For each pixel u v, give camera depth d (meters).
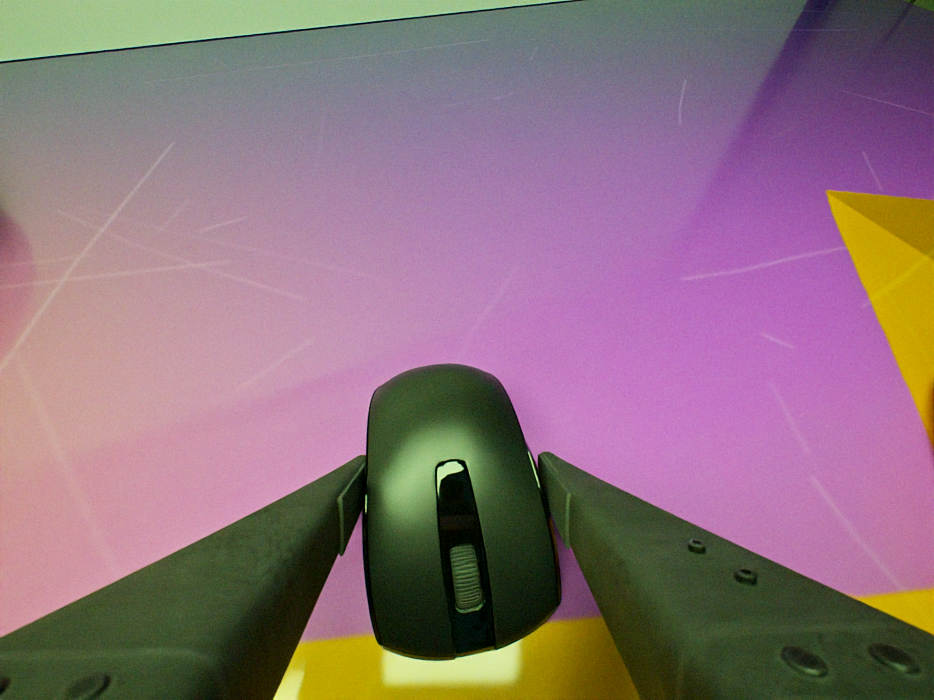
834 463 0.182
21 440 0.172
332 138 0.306
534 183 0.287
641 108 0.353
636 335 0.217
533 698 0.133
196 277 0.225
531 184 0.286
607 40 0.431
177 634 0.062
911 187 0.305
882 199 0.295
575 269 0.242
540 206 0.273
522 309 0.223
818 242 0.265
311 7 0.401
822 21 0.491
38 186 0.261
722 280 0.242
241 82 0.347
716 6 0.503
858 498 0.174
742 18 0.485
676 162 0.309
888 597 0.154
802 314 0.230
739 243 0.261
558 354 0.208
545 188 0.284
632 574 0.081
